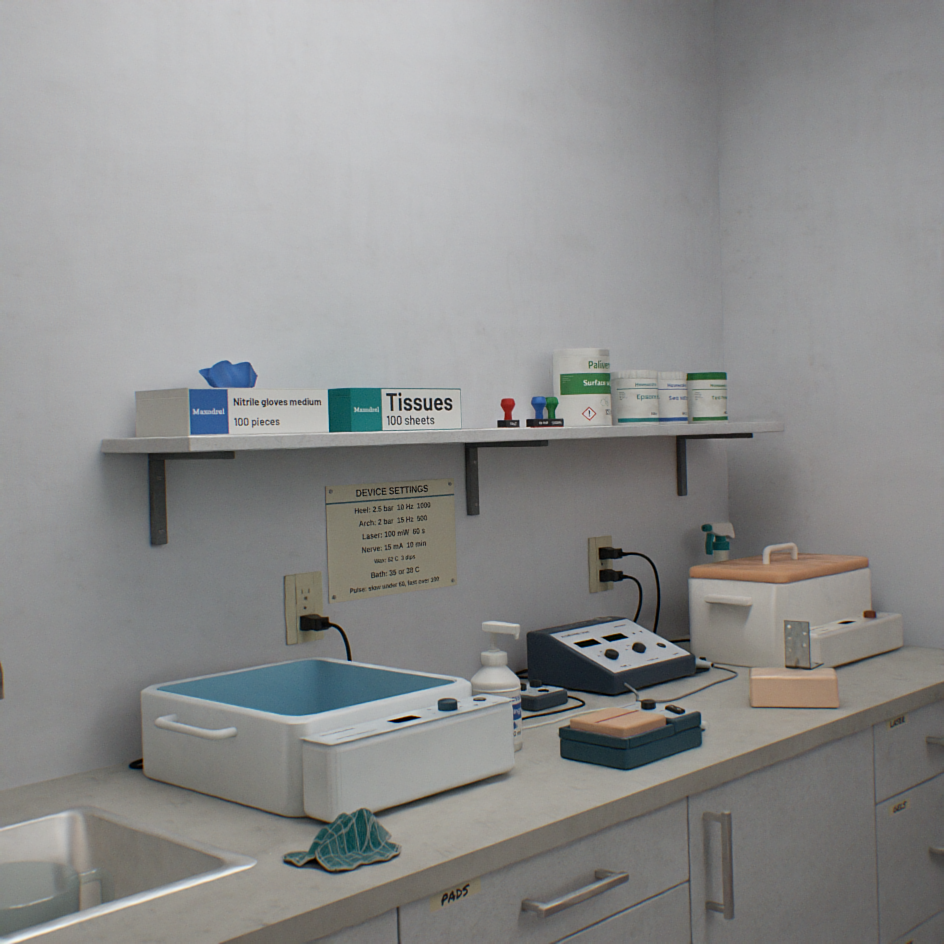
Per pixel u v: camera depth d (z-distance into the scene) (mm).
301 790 1488
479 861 1367
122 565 1772
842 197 2649
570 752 1720
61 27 1718
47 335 1697
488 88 2314
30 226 1683
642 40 2648
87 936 1153
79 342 1730
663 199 2692
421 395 1977
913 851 2136
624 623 2340
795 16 2708
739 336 2819
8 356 1658
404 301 2159
